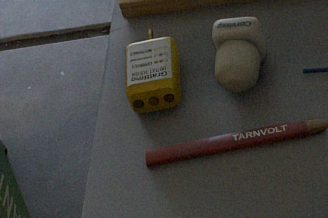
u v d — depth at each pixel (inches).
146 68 31.20
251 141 29.07
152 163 29.59
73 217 68.43
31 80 80.28
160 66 31.09
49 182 71.46
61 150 73.52
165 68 30.94
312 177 27.85
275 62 31.62
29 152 74.26
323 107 29.67
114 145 30.81
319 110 29.63
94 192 29.60
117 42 34.41
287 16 33.07
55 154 73.38
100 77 78.33
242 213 27.58
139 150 30.37
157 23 34.59
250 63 30.15
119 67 33.42
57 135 74.80
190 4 34.48
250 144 29.13
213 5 34.41
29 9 87.41
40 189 71.19
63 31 84.08
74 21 84.46
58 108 76.97
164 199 28.69
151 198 28.84
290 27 32.64
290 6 33.40
